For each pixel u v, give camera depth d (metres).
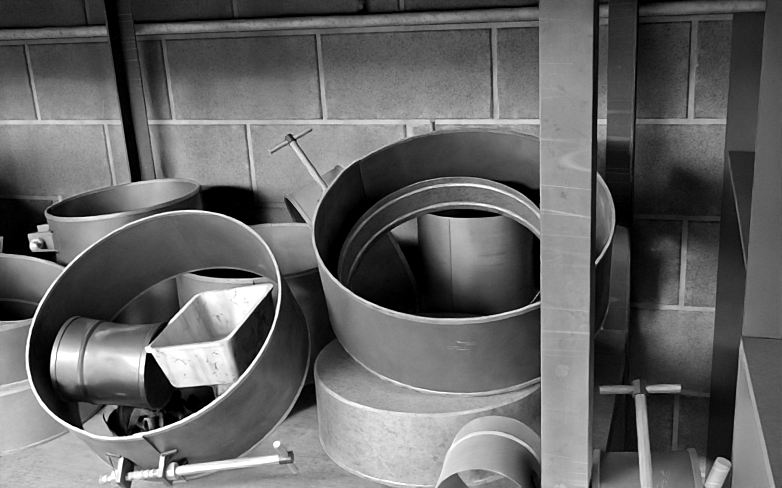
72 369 1.269
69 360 1.270
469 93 1.682
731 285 1.628
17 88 2.004
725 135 1.559
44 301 1.320
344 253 1.402
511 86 1.654
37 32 1.902
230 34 1.802
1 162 2.083
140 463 1.211
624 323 1.671
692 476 0.960
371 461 1.229
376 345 1.211
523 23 1.614
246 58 1.804
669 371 1.732
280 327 1.227
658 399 1.756
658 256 1.667
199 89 1.860
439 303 1.543
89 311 1.416
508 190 1.411
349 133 1.784
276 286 1.462
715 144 1.572
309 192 1.580
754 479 1.005
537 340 1.168
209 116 1.872
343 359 1.358
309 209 1.544
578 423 0.941
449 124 1.716
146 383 1.275
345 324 1.248
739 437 0.995
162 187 1.785
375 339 1.203
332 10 1.716
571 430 0.947
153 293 1.661
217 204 1.939
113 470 1.305
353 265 1.443
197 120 1.889
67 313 1.371
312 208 1.544
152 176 1.892
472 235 1.474
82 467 1.318
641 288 1.697
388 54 1.707
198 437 1.183
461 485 1.173
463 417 1.179
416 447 1.194
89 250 1.365
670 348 1.716
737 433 0.994
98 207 1.768
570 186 0.864
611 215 1.258
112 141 1.968
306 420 1.415
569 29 0.818
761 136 0.890
